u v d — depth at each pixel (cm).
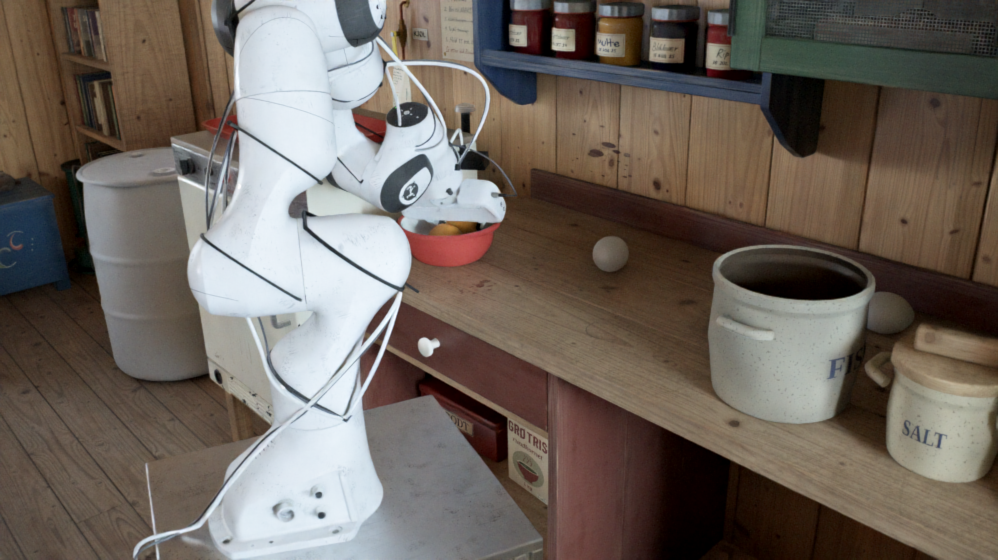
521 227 178.0
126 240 273.6
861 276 108.0
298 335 102.8
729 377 108.1
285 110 94.4
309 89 95.7
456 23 201.9
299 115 94.9
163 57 314.6
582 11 160.1
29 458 254.1
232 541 103.7
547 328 133.1
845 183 140.8
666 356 123.5
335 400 102.2
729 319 102.1
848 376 104.4
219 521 107.2
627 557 156.3
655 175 170.3
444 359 150.1
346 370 100.3
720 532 180.0
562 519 138.8
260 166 94.8
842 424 105.7
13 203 351.3
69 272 395.9
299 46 95.5
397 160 136.7
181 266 280.6
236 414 225.9
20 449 258.7
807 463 98.3
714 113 156.2
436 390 180.7
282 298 95.9
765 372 103.5
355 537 105.2
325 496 104.6
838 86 137.3
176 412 277.2
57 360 313.2
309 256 95.4
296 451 103.2
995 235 125.2
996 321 126.4
